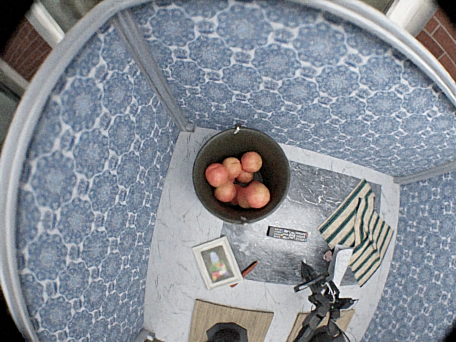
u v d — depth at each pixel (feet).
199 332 1.956
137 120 1.518
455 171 1.041
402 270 1.769
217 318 2.026
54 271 0.601
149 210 2.171
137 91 1.366
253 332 1.959
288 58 1.070
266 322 2.000
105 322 1.060
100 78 0.861
